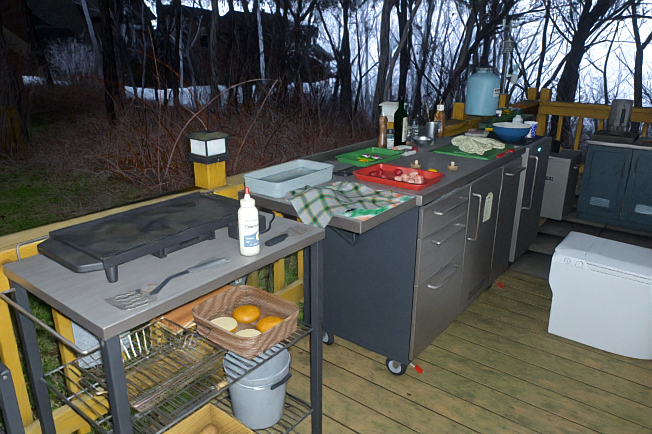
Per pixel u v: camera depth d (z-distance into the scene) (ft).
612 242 8.376
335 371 7.573
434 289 7.088
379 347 7.280
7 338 4.732
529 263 11.361
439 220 6.731
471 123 12.260
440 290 7.280
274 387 5.284
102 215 5.327
